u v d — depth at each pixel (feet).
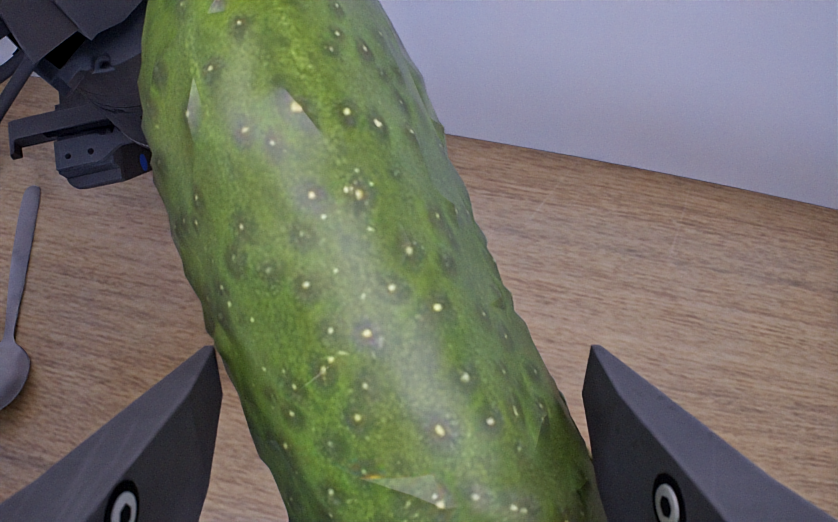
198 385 0.319
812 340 1.454
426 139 0.354
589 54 1.356
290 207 0.300
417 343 0.298
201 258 0.335
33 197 1.597
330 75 0.315
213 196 0.314
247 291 0.310
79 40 0.727
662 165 1.622
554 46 1.358
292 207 0.299
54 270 1.512
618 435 0.307
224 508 1.289
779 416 1.376
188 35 0.324
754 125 1.424
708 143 1.513
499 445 0.298
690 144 1.531
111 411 1.370
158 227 1.565
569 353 1.440
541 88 1.476
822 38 1.167
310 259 0.297
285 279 0.297
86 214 1.579
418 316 0.300
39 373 1.402
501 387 0.309
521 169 1.646
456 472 0.290
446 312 0.304
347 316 0.294
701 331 1.464
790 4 1.122
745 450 1.345
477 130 1.652
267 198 0.303
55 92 1.750
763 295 1.504
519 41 1.366
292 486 0.323
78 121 1.045
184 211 0.334
